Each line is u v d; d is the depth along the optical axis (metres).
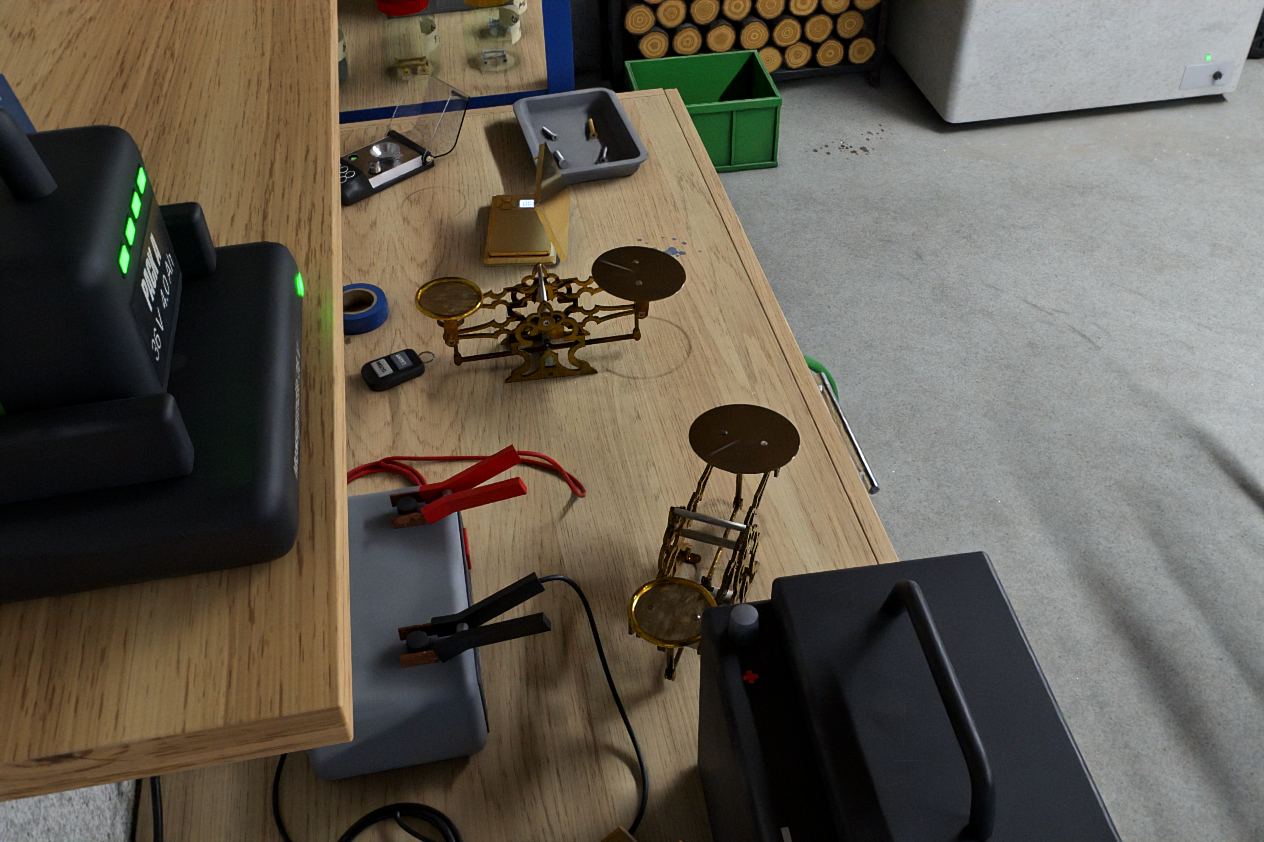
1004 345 2.548
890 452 2.312
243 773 0.812
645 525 0.976
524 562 0.948
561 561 0.949
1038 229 2.872
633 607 0.808
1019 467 2.276
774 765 0.620
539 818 0.785
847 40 3.322
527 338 1.080
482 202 1.340
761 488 0.907
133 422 0.318
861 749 0.606
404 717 0.762
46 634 0.333
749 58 3.166
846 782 0.592
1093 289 2.691
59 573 0.330
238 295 0.399
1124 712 1.871
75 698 0.317
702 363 1.127
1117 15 3.049
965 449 2.315
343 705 0.317
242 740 0.316
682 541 0.889
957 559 0.698
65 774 0.310
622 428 1.062
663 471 1.021
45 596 0.337
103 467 0.326
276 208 0.494
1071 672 1.929
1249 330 2.575
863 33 3.313
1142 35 3.104
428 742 0.786
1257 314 2.617
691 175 1.376
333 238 0.477
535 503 0.996
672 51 3.243
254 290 0.401
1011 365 2.499
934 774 0.595
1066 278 2.723
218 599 0.341
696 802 0.792
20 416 0.319
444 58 1.607
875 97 3.372
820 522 0.976
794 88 3.417
